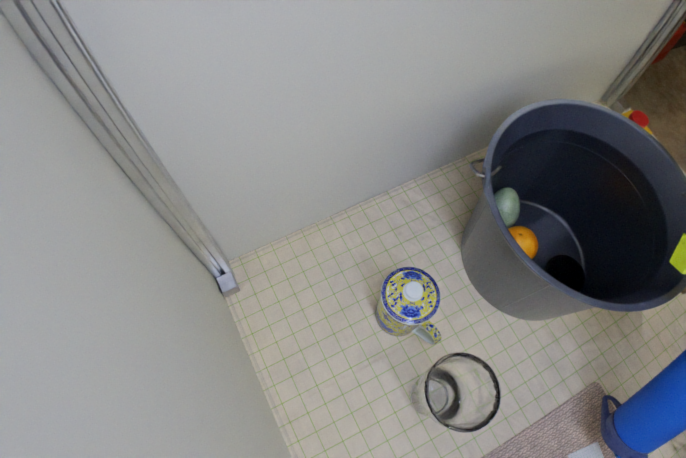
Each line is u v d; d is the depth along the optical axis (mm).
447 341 633
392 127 557
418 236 702
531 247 621
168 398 222
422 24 406
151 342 237
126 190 335
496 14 442
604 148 566
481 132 708
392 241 698
